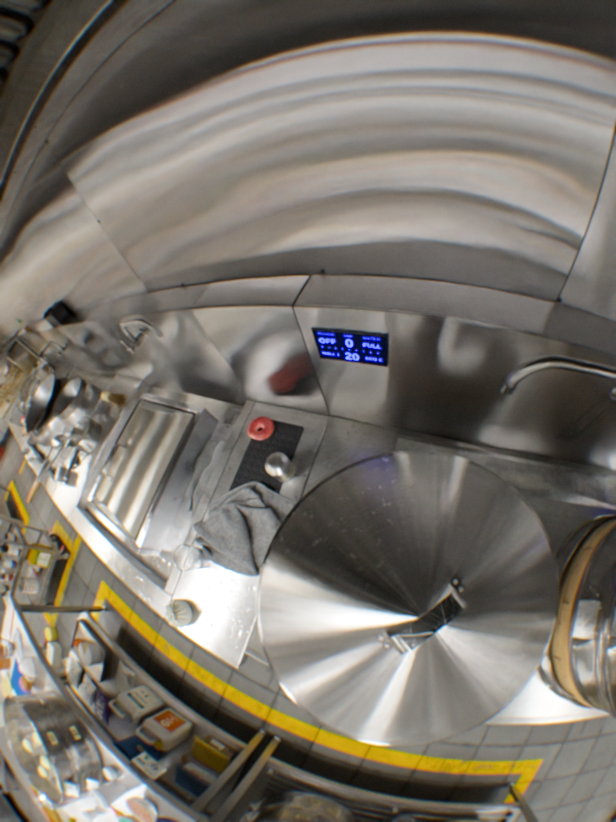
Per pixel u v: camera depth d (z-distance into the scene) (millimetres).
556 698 261
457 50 106
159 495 807
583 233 229
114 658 972
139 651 1163
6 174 250
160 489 819
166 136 294
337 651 273
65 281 817
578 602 288
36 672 471
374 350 518
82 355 1308
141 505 785
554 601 251
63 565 1607
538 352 358
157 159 340
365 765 627
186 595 654
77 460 1066
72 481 1014
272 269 556
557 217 237
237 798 330
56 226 527
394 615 258
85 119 230
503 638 227
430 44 111
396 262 444
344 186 344
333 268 507
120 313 748
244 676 1037
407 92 183
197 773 473
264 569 402
